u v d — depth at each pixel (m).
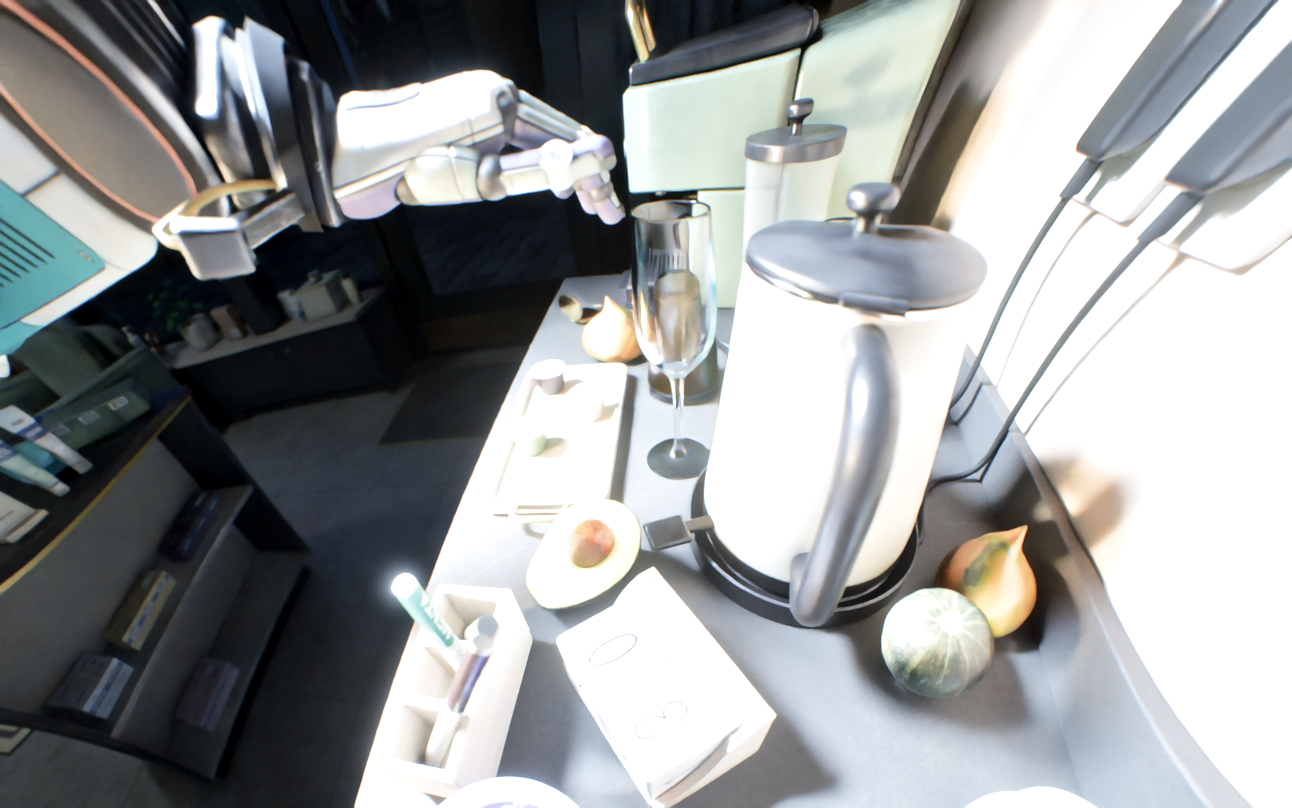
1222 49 0.235
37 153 0.184
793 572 0.292
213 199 0.183
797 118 0.331
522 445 0.450
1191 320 0.226
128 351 2.006
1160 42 0.243
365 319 1.982
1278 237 0.205
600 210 0.241
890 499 0.258
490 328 2.252
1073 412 0.284
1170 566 0.221
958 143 0.427
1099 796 0.234
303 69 0.183
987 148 0.386
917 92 0.349
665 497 0.421
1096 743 0.240
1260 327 0.206
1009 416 0.327
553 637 0.365
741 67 0.350
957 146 0.428
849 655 0.325
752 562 0.330
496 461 0.453
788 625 0.343
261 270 1.874
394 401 2.252
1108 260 0.268
